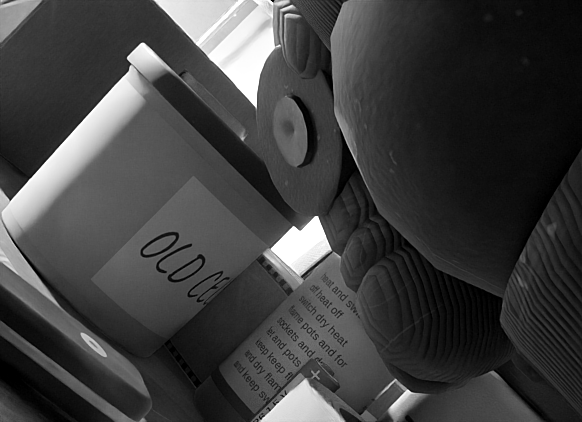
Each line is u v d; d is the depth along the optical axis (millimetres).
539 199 50
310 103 100
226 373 485
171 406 454
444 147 51
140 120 453
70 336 312
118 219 449
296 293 490
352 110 56
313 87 99
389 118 53
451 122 50
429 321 94
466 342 94
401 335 95
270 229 470
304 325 476
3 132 589
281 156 106
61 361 309
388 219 59
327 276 482
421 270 94
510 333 54
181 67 628
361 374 474
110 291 452
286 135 103
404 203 55
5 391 304
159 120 450
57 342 307
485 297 93
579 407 52
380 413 583
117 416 318
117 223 449
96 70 599
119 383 316
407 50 51
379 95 53
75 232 450
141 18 597
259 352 480
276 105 104
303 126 100
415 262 94
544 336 51
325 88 97
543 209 50
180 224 450
